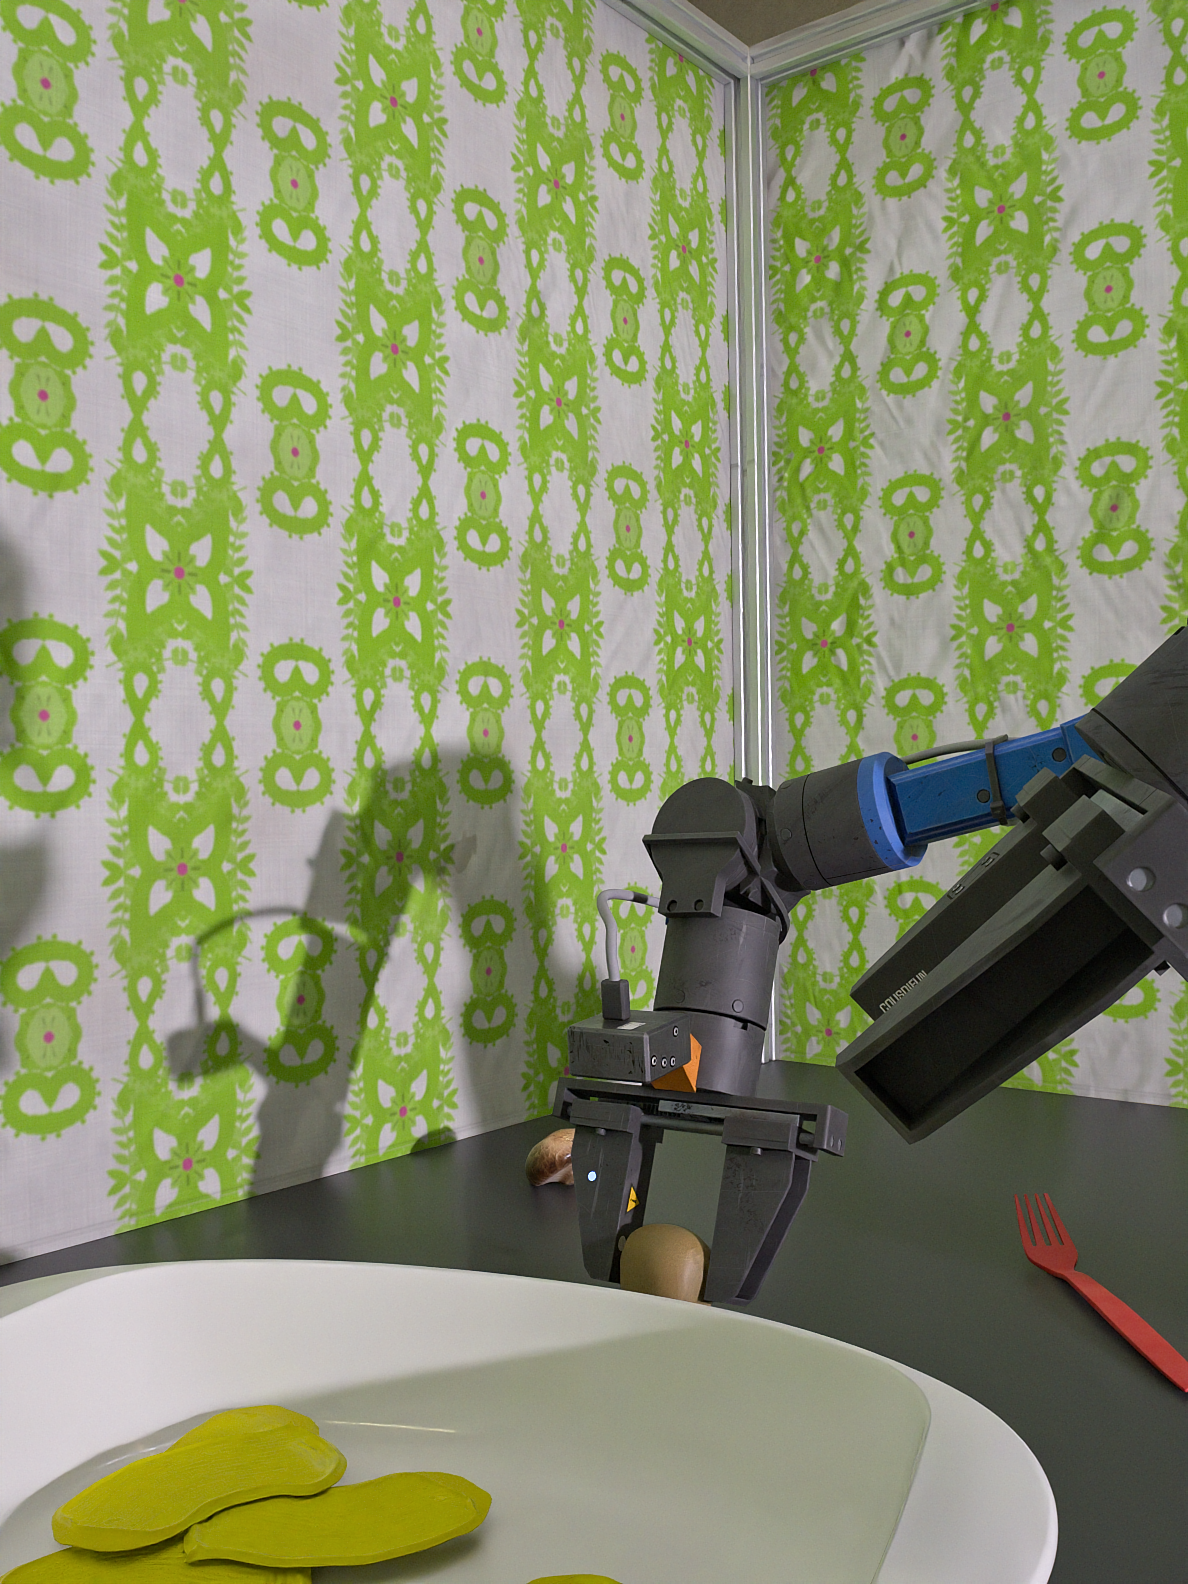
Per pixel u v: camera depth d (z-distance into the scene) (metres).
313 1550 0.428
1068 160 1.145
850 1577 0.412
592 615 1.160
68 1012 0.786
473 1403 0.518
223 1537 0.435
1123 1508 0.479
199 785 0.857
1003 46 1.178
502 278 1.076
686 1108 0.679
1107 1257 0.745
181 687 0.847
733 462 1.321
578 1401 0.505
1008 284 1.179
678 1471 0.476
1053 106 1.152
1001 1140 1.004
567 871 1.131
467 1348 0.526
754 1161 0.651
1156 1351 0.605
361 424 0.962
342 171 0.950
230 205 0.877
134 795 0.821
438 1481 0.472
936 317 1.221
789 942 1.321
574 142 1.147
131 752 0.820
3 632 0.758
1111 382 1.126
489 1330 0.526
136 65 0.822
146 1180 0.824
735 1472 0.465
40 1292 0.506
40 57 0.773
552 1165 0.883
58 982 0.781
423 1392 0.524
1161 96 1.096
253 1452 0.487
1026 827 0.393
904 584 1.244
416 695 1.002
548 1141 0.895
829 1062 1.295
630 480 1.202
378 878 0.972
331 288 0.942
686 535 1.267
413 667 1.000
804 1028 1.312
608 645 1.176
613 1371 0.503
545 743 1.112
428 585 1.012
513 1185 0.907
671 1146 1.003
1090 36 1.131
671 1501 0.468
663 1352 0.496
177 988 0.843
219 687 0.869
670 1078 0.664
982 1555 0.323
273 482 0.903
